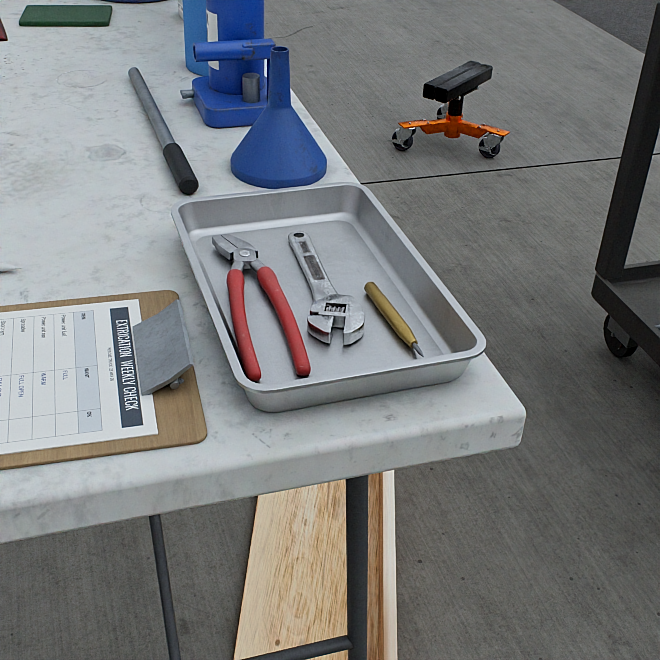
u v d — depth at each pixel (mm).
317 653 1156
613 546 1657
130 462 722
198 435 745
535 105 3408
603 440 1892
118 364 815
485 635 1491
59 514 702
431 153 3021
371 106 3335
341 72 3613
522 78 3640
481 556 1626
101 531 1638
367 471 776
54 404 767
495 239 2565
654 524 1705
